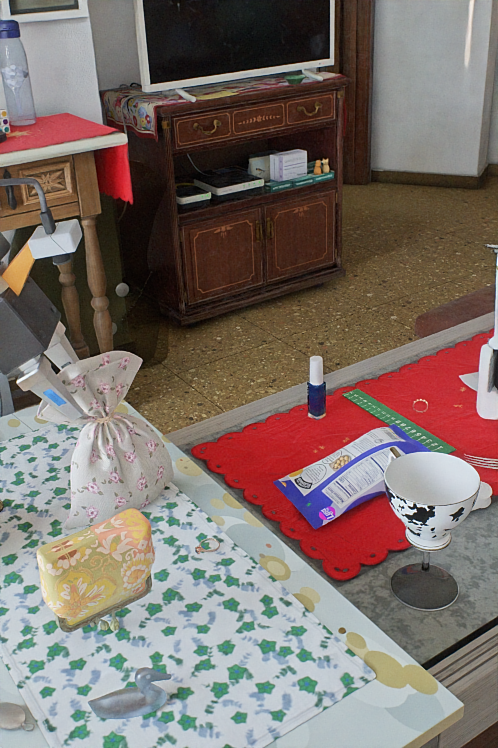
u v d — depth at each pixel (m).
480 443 1.073
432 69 4.019
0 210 1.897
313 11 2.693
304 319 2.879
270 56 2.666
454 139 4.124
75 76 2.215
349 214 3.914
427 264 3.292
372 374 1.254
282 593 0.720
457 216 3.814
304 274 3.027
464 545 0.900
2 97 2.130
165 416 2.338
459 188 4.215
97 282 2.109
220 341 2.754
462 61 3.946
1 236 0.674
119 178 2.071
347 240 3.589
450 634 0.788
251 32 2.596
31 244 0.654
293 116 2.721
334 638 0.672
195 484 0.871
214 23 2.514
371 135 4.291
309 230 2.938
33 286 0.718
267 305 3.002
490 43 3.898
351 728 0.596
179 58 2.494
